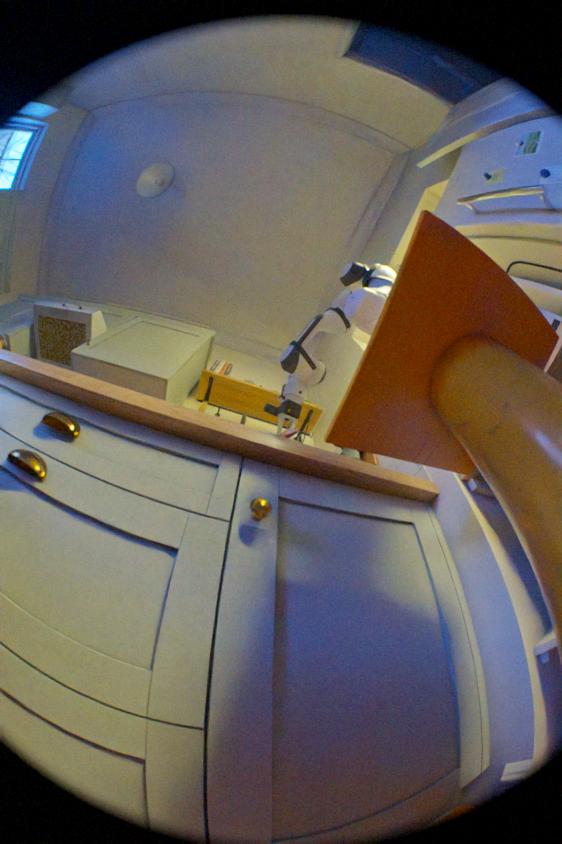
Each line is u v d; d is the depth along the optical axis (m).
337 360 1.619
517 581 0.283
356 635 0.256
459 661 0.220
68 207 1.098
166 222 1.545
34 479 0.223
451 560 0.416
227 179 1.327
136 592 0.208
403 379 0.287
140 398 0.394
